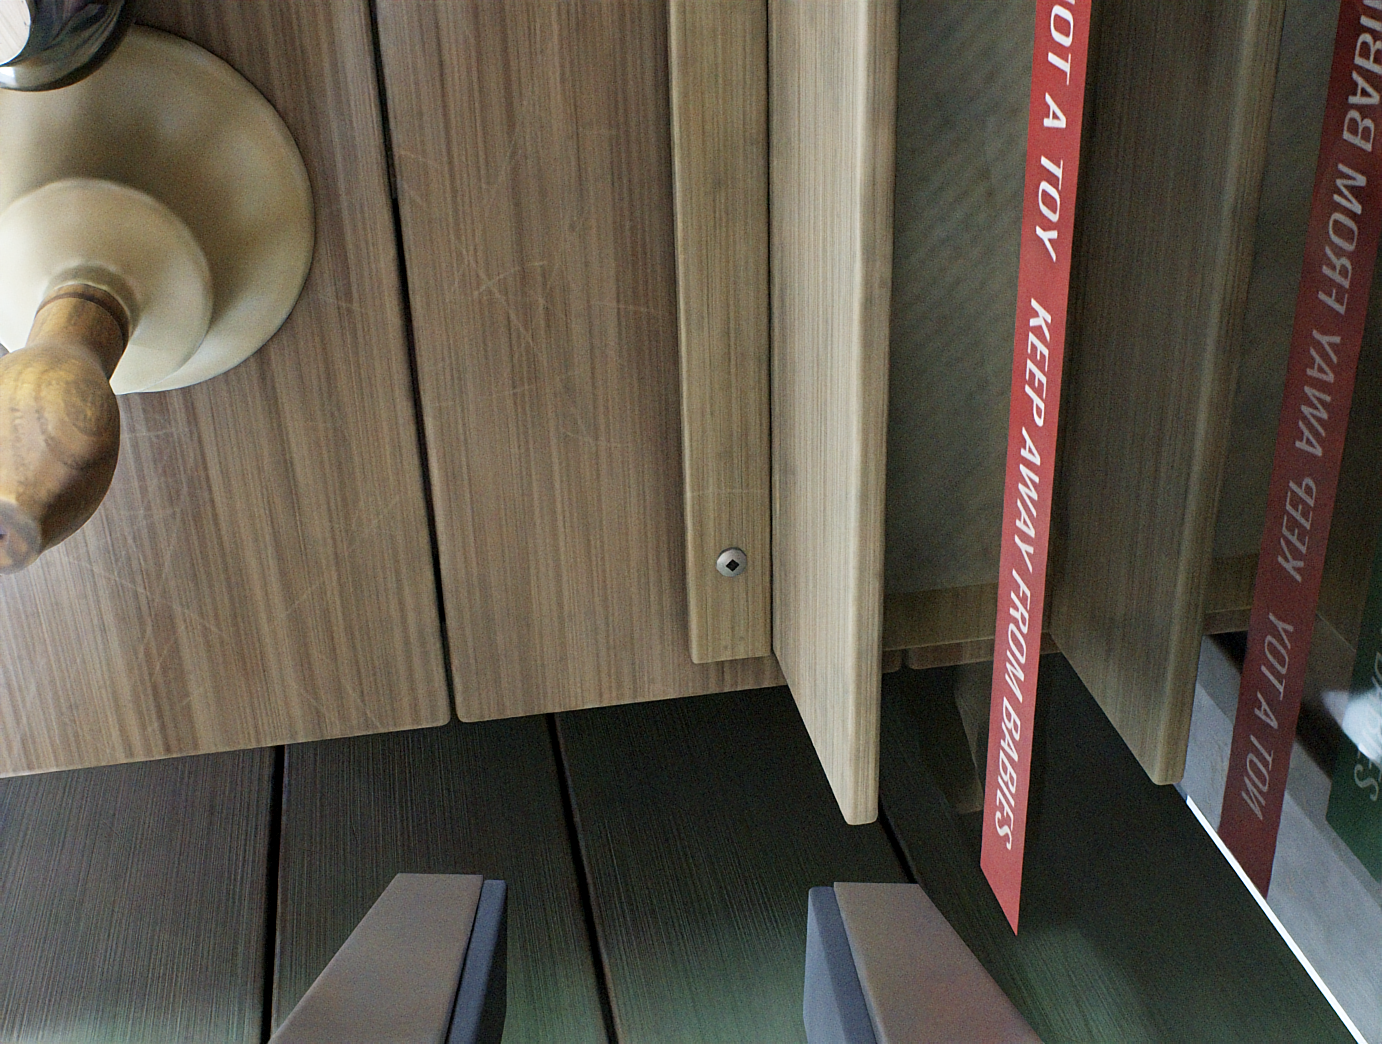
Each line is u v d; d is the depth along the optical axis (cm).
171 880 57.4
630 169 40.5
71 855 58.6
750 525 44.8
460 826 59.7
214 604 44.1
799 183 37.6
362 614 44.9
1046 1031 50.8
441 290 41.1
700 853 58.3
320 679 45.6
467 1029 11.4
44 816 60.5
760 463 44.0
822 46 34.2
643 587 45.9
